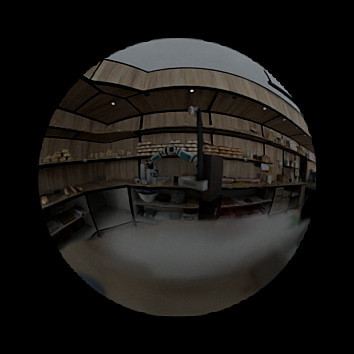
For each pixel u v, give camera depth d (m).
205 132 1.739
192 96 1.206
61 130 0.536
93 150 1.604
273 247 0.095
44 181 0.422
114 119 1.749
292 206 1.325
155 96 1.187
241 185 1.416
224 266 0.141
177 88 0.991
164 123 1.823
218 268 0.141
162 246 0.059
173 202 1.626
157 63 0.879
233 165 1.837
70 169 1.006
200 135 0.734
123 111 1.496
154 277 0.152
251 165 1.788
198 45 0.426
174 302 0.080
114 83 0.652
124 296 0.071
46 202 0.312
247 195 1.883
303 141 1.061
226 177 1.783
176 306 0.069
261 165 1.535
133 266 0.176
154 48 0.488
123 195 1.952
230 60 0.595
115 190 1.956
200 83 0.927
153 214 1.932
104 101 0.941
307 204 0.172
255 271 0.107
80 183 1.278
